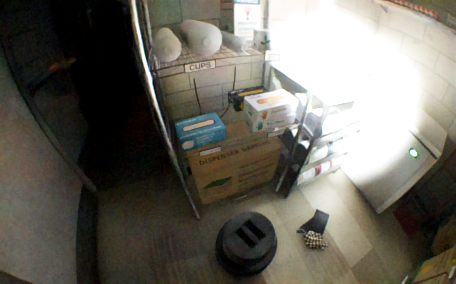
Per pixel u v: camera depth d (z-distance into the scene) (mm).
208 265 946
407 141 743
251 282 852
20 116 487
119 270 843
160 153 1710
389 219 1008
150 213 1221
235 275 893
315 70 639
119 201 1278
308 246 1000
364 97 738
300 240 1043
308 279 820
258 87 1004
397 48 960
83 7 1571
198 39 444
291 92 1245
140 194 1346
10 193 330
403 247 771
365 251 870
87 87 2620
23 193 425
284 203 1281
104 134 1827
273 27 884
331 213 1169
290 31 931
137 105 2474
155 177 1487
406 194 1030
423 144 625
